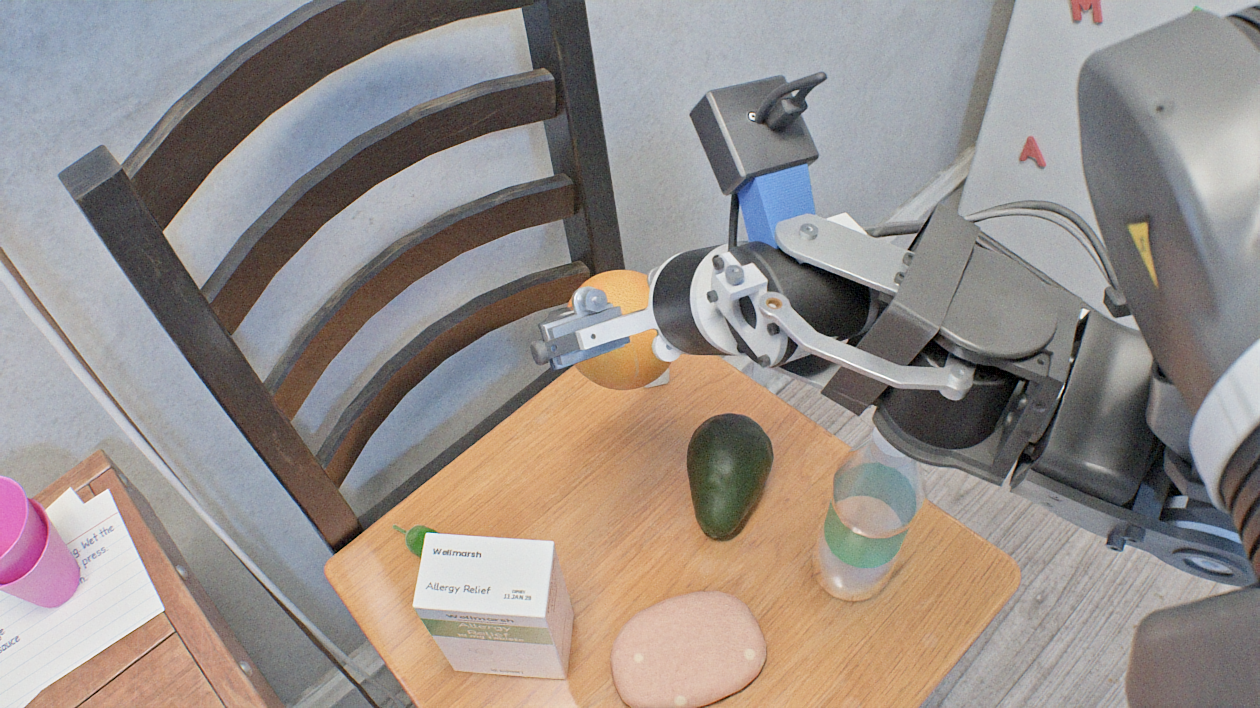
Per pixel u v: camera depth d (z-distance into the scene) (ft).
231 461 2.672
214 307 1.974
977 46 4.751
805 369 1.533
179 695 1.700
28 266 1.864
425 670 2.354
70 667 1.718
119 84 1.801
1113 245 0.856
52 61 1.665
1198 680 0.658
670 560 2.530
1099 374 1.299
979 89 5.102
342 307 2.318
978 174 5.124
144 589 1.823
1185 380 0.749
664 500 2.634
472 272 2.983
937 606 2.434
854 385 1.463
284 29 1.881
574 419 2.789
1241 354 0.623
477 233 2.539
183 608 1.806
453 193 2.717
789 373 1.529
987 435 1.442
